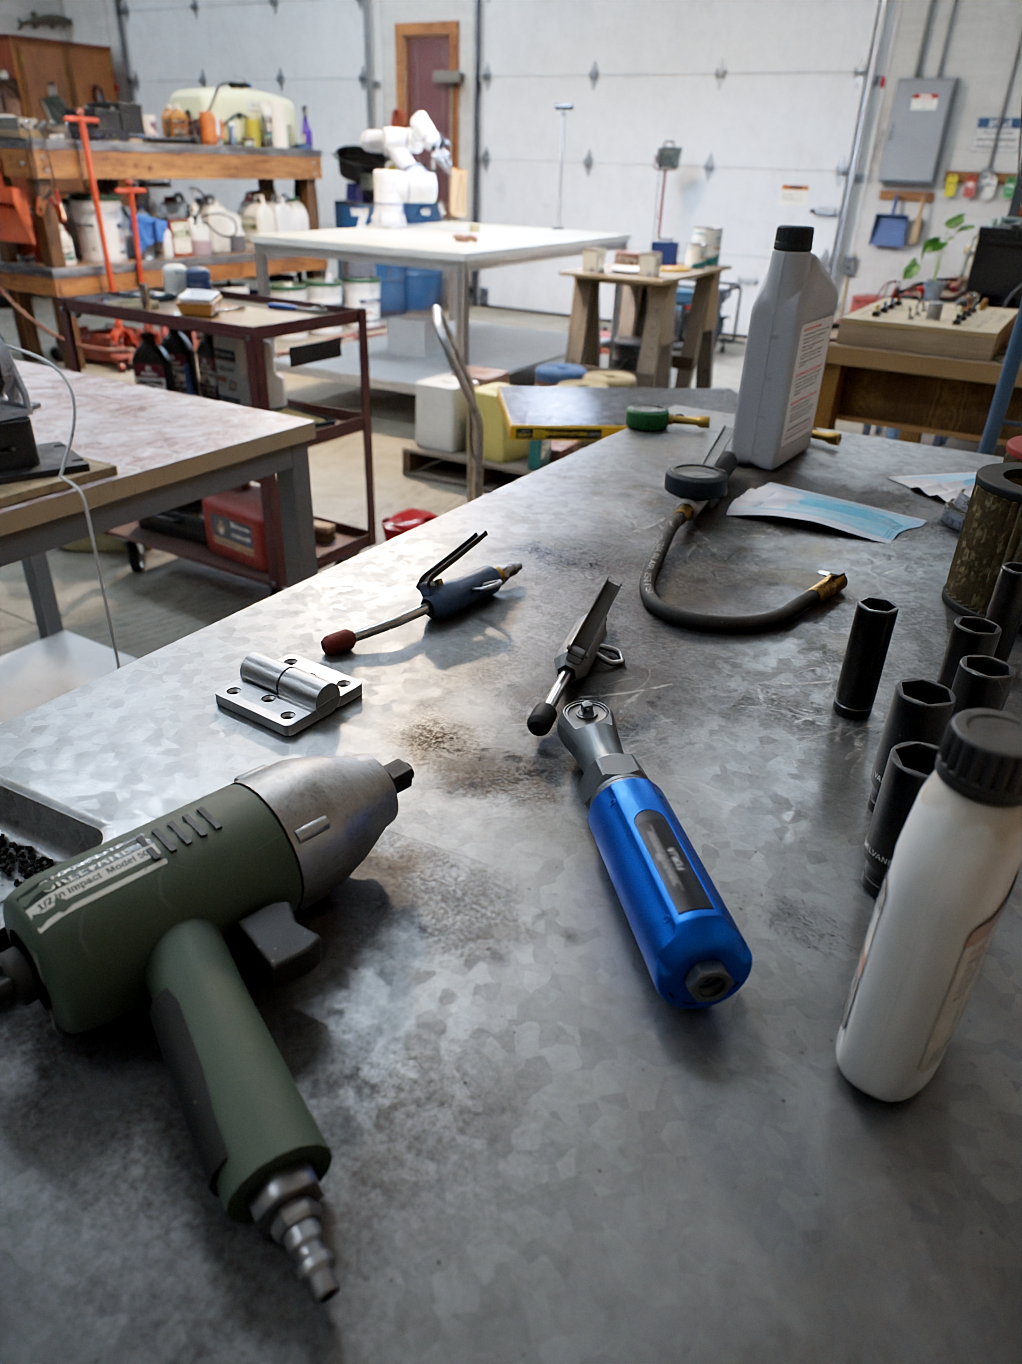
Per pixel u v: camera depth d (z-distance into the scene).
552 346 5.565
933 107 6.177
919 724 0.478
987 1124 0.352
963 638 0.555
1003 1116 0.355
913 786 0.420
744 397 1.078
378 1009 0.390
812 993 0.405
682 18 6.804
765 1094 0.360
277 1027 0.381
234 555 2.695
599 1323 0.287
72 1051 0.368
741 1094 0.360
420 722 0.589
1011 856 0.302
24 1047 0.369
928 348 1.843
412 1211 0.316
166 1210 0.314
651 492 1.017
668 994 0.383
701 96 6.949
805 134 6.692
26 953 0.388
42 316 7.397
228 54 8.978
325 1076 0.361
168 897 0.367
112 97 9.754
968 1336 0.287
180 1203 0.316
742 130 6.897
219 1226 0.310
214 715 0.589
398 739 0.572
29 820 0.469
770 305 1.022
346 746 0.563
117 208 5.639
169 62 9.384
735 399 2.634
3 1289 0.291
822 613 0.753
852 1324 0.289
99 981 0.347
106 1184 0.321
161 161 5.728
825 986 0.409
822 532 0.921
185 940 0.361
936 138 6.238
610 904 0.450
